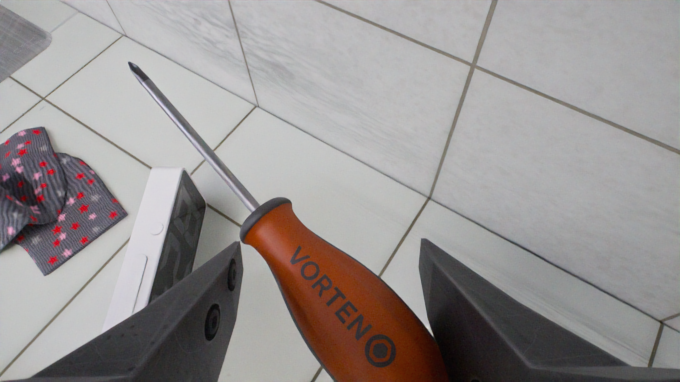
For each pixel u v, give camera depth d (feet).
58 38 1.680
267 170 1.355
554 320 1.108
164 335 0.261
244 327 1.123
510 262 1.186
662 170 0.772
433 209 1.272
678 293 0.993
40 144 1.393
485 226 1.247
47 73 1.590
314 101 1.265
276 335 1.110
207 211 1.291
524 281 1.159
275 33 1.124
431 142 1.094
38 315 1.154
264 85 1.363
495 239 1.220
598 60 0.688
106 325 0.915
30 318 1.151
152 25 1.495
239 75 1.408
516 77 0.801
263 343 1.102
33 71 1.597
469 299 0.298
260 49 1.221
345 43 0.999
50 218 1.256
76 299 1.172
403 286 1.163
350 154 1.382
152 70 1.581
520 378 0.240
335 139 1.364
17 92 1.548
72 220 1.273
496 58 0.794
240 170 1.358
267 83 1.343
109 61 1.610
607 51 0.669
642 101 0.697
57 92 1.542
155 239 1.008
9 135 1.454
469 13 0.756
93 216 1.278
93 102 1.514
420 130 1.083
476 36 0.783
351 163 1.359
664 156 0.749
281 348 1.094
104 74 1.578
